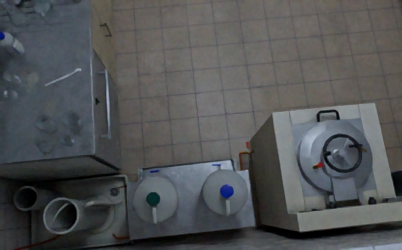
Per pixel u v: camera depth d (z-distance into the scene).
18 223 2.178
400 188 2.413
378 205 1.553
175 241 2.190
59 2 1.816
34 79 1.718
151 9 2.814
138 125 2.596
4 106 1.686
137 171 2.519
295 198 1.704
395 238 1.300
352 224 1.533
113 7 2.814
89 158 1.733
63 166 1.888
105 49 2.276
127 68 2.697
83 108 1.689
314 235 1.689
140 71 2.693
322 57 2.741
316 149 1.708
